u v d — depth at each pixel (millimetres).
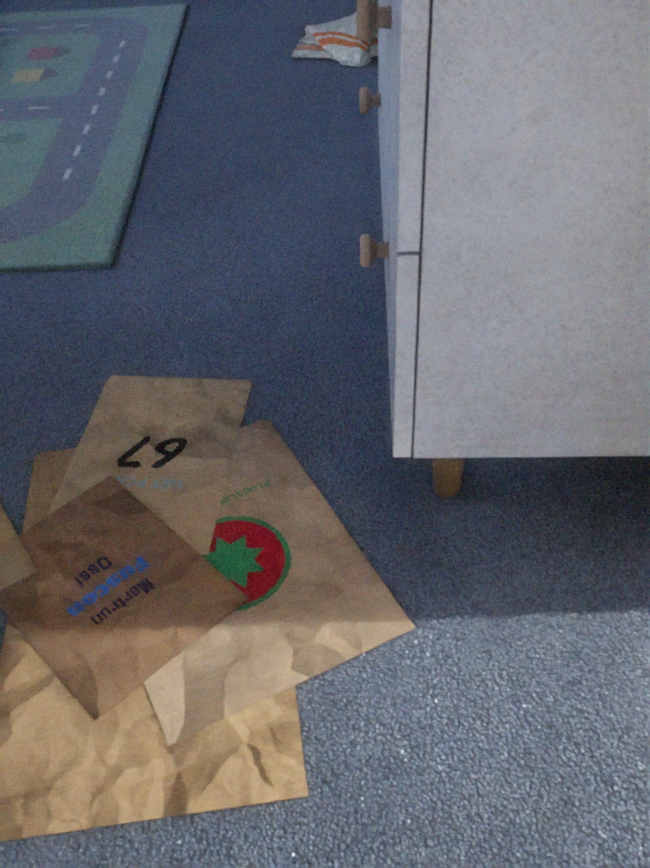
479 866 619
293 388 1020
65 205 1368
